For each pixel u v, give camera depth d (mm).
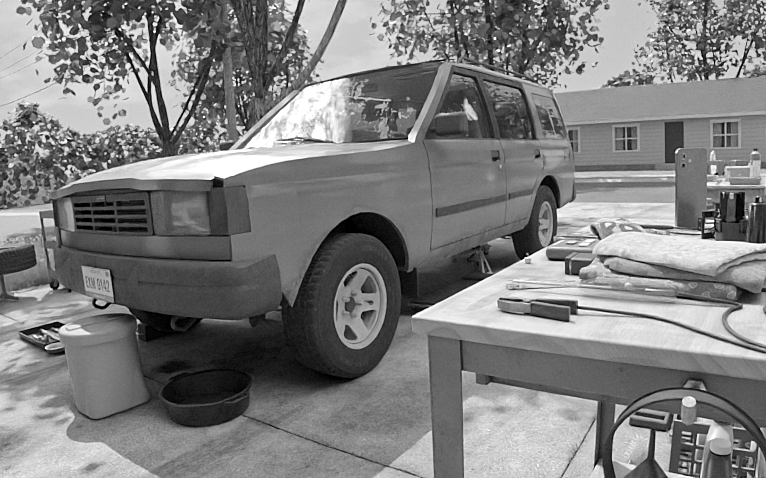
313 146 2790
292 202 2086
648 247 612
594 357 454
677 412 558
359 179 2420
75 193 2512
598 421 1315
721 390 408
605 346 446
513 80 4395
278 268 2039
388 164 2612
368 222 2801
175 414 2110
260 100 9801
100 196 2293
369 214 2688
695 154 1002
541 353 499
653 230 882
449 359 557
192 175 1969
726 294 516
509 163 3873
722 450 953
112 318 2340
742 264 542
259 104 9800
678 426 1366
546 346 478
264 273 1989
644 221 1161
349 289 2567
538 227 4529
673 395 397
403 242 2791
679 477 1214
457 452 572
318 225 2207
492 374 534
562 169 4959
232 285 1915
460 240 3327
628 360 436
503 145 3830
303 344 2330
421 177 2860
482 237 3616
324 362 2333
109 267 2222
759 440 360
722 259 526
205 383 2434
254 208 1962
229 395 2404
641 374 446
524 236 4492
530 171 4233
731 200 813
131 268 2134
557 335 472
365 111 4647
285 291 2115
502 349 523
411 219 2801
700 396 388
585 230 1080
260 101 9801
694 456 1354
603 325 485
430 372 575
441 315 557
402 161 2716
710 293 526
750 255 552
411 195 2784
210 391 2441
